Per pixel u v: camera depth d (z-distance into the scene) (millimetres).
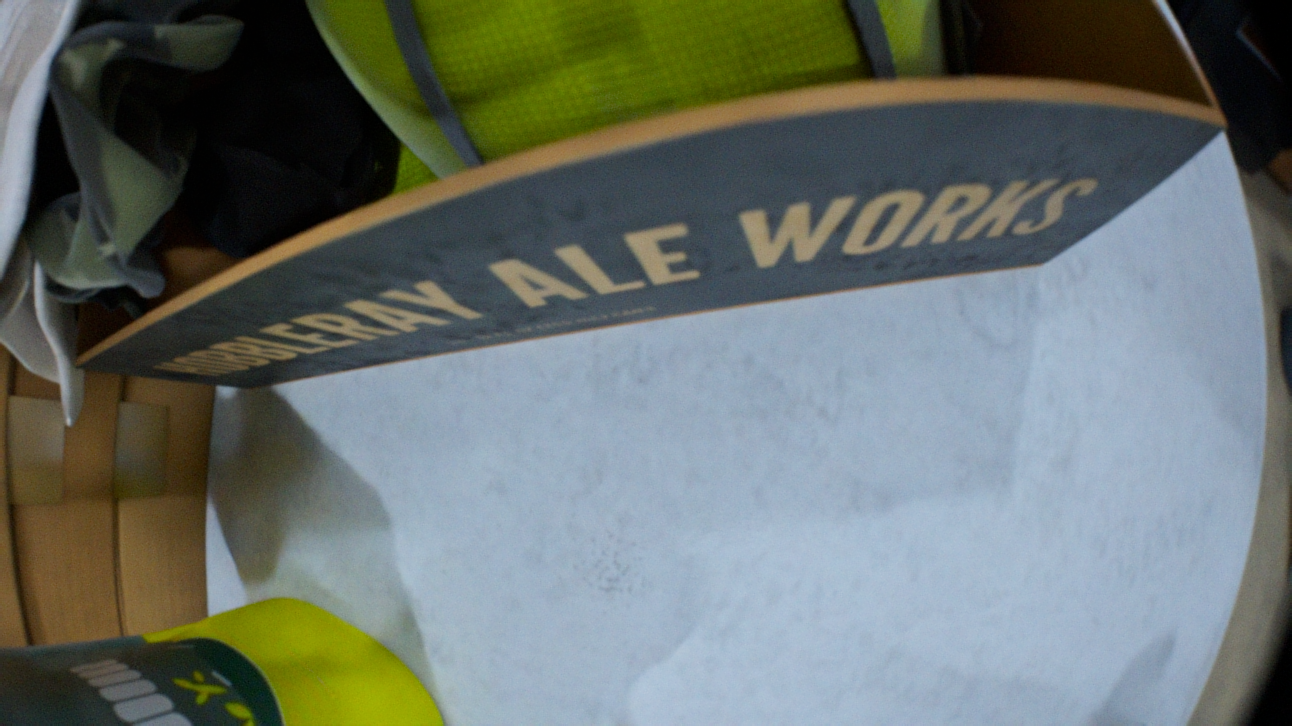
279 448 204
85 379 156
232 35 78
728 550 128
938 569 102
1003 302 102
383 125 171
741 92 77
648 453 141
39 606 124
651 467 141
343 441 188
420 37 73
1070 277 90
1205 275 52
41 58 62
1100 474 79
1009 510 94
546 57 75
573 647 142
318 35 124
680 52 71
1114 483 75
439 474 168
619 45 72
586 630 141
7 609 105
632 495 142
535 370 159
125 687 91
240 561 211
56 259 77
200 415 222
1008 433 98
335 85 126
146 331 103
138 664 108
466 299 109
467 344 157
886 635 105
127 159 62
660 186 64
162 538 197
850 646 109
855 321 122
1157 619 51
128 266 72
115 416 172
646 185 63
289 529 197
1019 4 61
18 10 58
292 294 93
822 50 67
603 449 147
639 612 136
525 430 158
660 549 136
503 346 164
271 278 83
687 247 87
